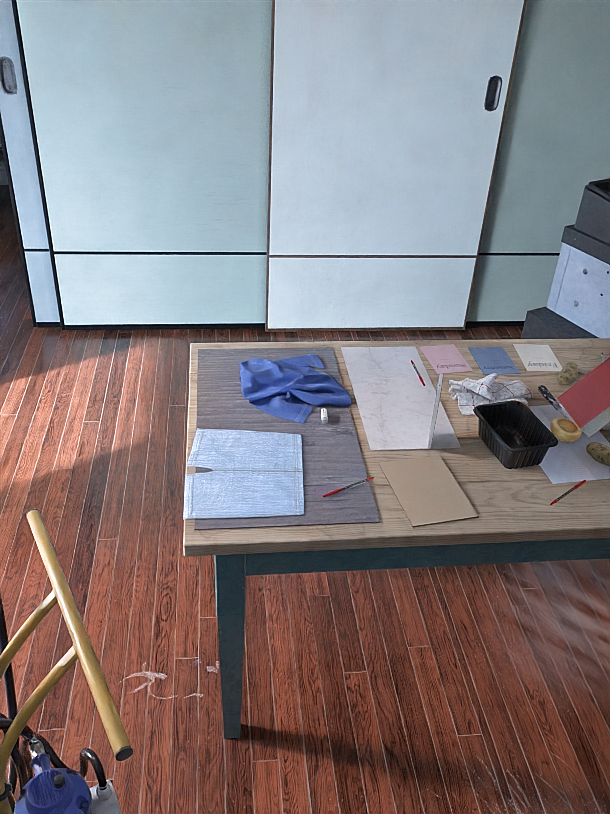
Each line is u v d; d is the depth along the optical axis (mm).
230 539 1484
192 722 1975
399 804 1823
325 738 1956
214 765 1881
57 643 2158
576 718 2041
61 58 2984
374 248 3549
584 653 2221
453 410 1901
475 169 3389
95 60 3001
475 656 2192
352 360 2078
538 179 3481
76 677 2069
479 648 2217
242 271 3574
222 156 3265
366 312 3735
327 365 2048
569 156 3436
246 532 1503
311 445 1747
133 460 2861
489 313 3853
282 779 1860
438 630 2264
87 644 1086
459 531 1536
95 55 2991
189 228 3428
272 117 3167
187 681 2076
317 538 1499
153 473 2803
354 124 3220
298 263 3549
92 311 3605
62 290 3528
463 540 1542
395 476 1666
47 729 1939
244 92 3129
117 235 3410
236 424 1801
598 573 2492
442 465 1707
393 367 2057
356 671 2130
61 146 3169
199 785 1837
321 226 3459
